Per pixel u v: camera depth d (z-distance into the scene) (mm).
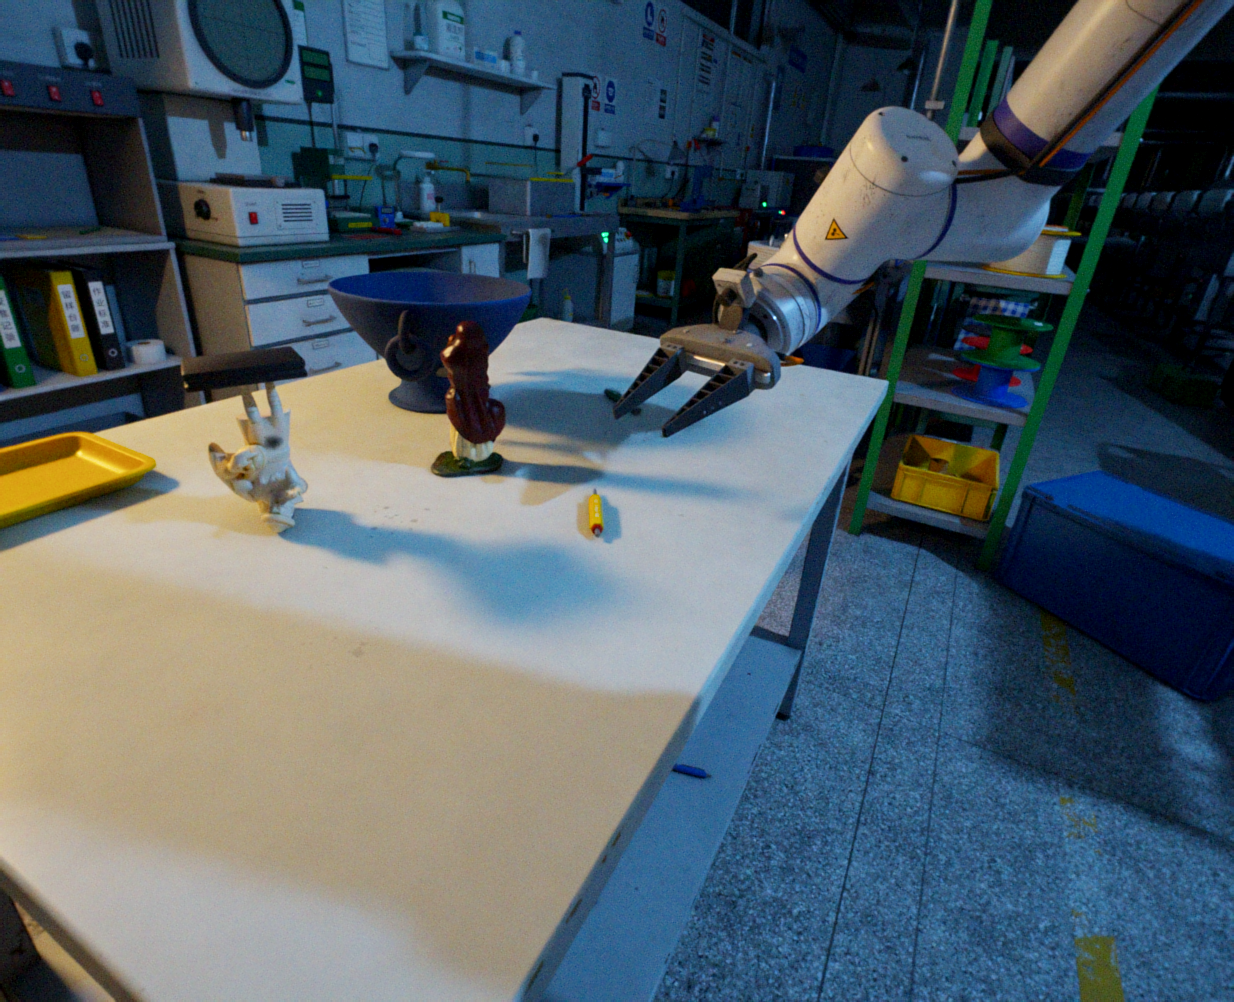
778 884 1127
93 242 1870
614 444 821
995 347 1999
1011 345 1974
